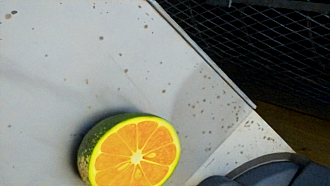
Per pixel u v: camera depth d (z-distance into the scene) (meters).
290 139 1.225
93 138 0.277
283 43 0.895
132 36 0.302
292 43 0.797
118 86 0.307
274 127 1.273
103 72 0.298
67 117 0.294
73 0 0.274
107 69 0.299
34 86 0.277
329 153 1.147
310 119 1.236
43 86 0.280
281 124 1.269
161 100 0.329
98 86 0.299
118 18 0.293
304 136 1.211
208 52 1.136
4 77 0.266
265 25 0.822
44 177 0.298
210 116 0.358
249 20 0.926
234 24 0.969
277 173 0.399
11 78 0.268
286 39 0.888
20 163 0.287
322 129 1.199
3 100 0.270
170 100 0.333
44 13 0.267
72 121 0.297
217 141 0.370
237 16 0.945
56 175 0.302
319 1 0.808
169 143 0.303
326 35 0.814
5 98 0.270
